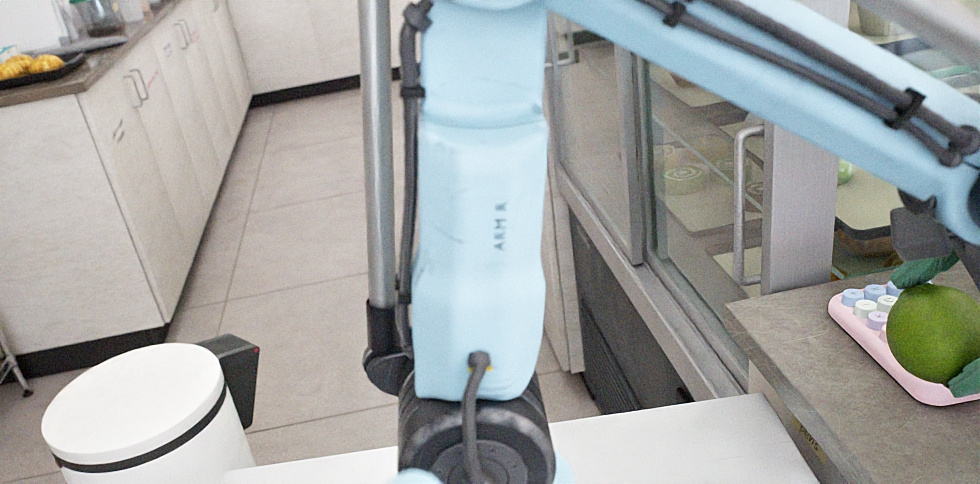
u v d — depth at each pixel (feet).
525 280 1.189
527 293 1.196
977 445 1.872
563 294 6.402
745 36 1.023
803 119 1.094
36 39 9.230
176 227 9.623
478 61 1.135
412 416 1.303
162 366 4.742
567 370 6.792
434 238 1.164
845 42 1.057
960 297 1.780
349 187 12.245
